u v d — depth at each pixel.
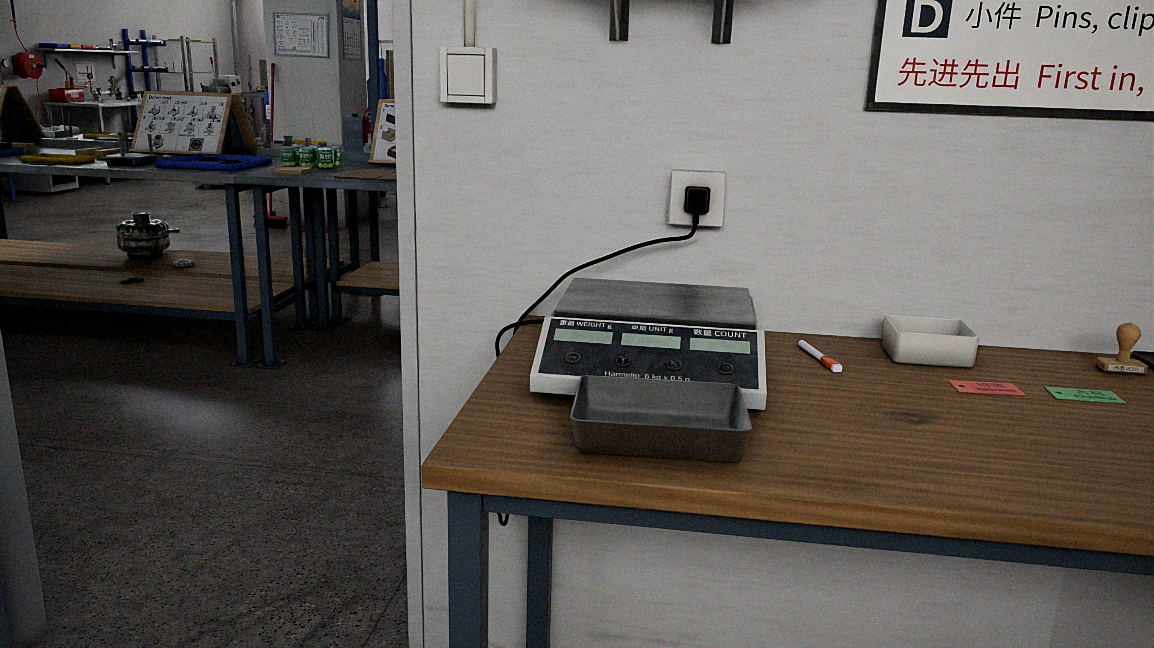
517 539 1.669
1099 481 0.961
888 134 1.379
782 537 0.955
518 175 1.478
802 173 1.413
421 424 1.630
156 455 3.017
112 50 9.851
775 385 1.227
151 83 10.835
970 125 1.359
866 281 1.446
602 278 1.506
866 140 1.386
